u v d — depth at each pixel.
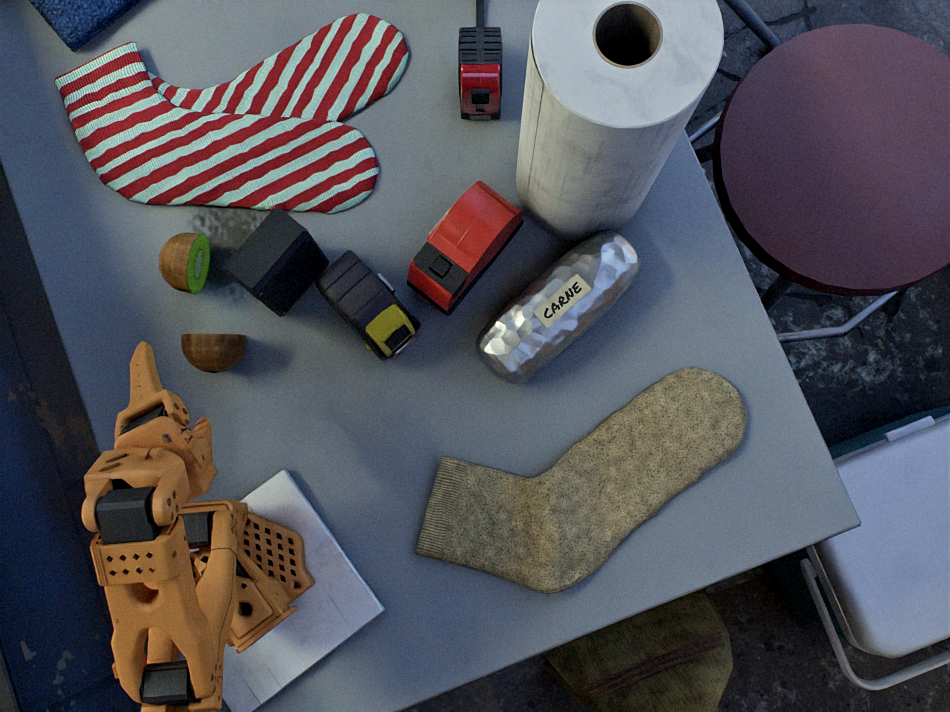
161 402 0.665
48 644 0.822
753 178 1.122
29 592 0.825
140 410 0.665
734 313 0.856
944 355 1.587
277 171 0.874
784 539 0.828
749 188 1.123
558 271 0.817
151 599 0.612
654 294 0.860
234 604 0.692
